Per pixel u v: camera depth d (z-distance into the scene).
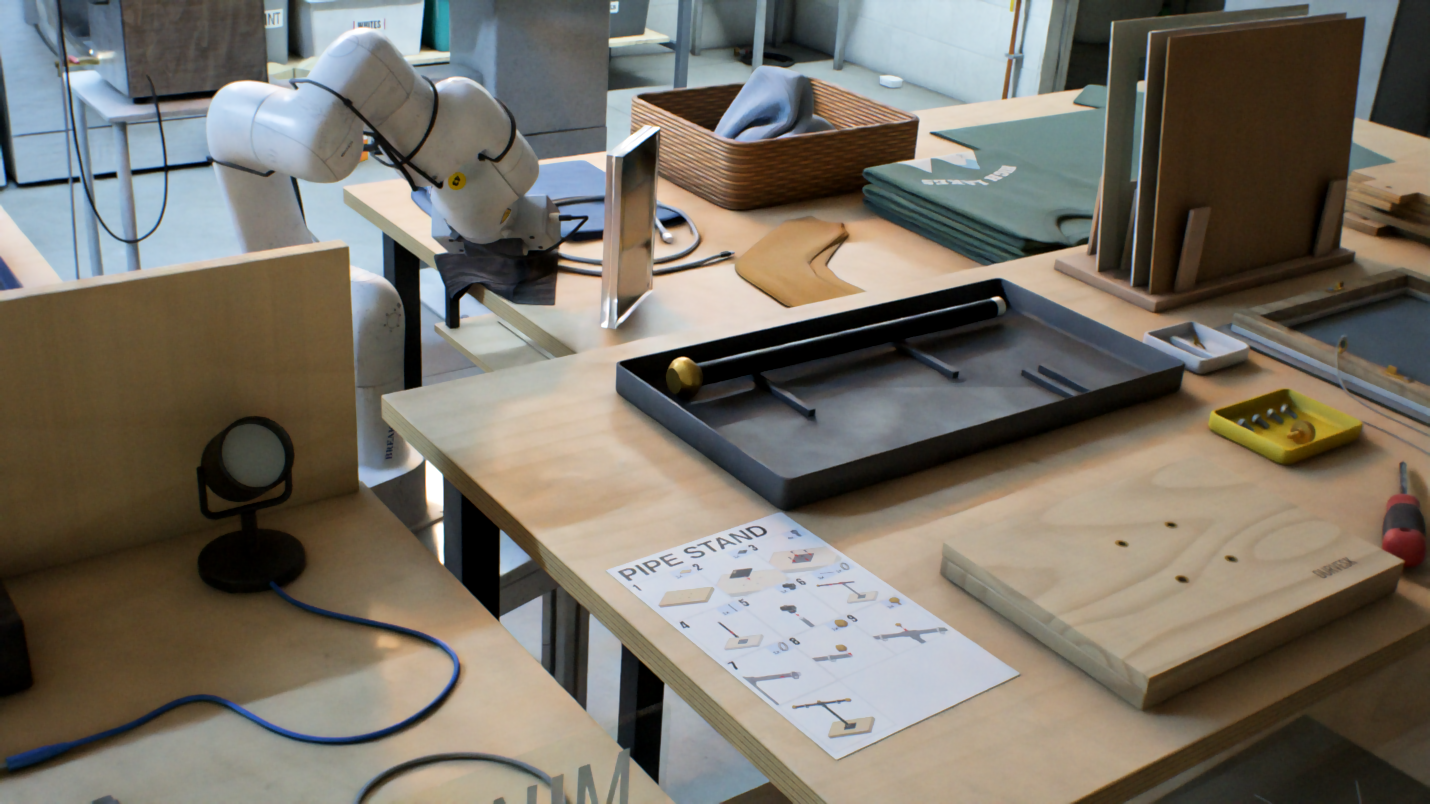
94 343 1.113
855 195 2.269
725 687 1.017
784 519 1.223
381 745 1.001
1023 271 1.785
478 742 1.011
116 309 1.113
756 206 2.175
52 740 0.983
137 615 1.114
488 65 3.609
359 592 1.161
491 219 1.682
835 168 2.235
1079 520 1.197
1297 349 1.585
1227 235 1.757
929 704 1.014
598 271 1.899
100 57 3.251
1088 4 7.311
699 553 1.167
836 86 2.452
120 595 1.136
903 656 1.062
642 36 5.945
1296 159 1.798
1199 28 1.674
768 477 1.237
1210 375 1.545
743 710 0.996
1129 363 1.547
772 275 1.920
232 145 1.483
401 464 1.651
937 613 1.115
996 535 1.167
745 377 1.457
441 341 3.712
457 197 1.641
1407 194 1.971
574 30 3.673
